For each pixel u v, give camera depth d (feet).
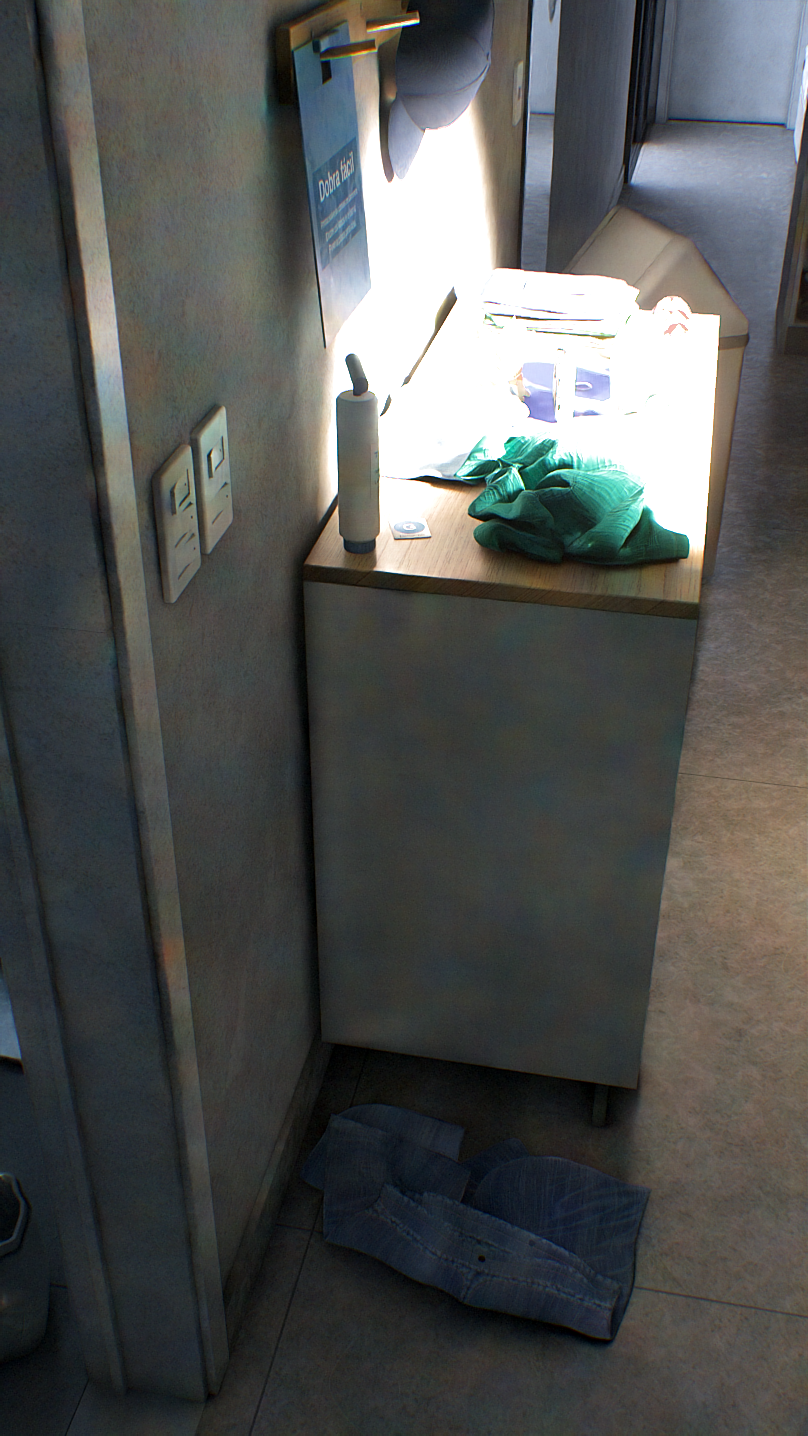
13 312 3.345
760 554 12.121
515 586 5.428
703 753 9.609
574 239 16.203
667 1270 6.250
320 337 5.623
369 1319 6.040
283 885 6.039
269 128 4.681
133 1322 5.514
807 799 9.179
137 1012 4.561
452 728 5.834
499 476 5.847
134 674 3.916
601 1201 6.191
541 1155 6.772
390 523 5.861
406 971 6.614
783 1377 5.832
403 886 6.340
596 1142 6.839
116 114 3.478
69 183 3.194
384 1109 6.696
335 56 4.954
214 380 4.421
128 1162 4.985
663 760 5.717
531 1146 6.816
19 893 4.376
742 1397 5.759
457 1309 6.083
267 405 5.014
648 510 5.714
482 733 5.818
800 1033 7.449
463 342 7.799
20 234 3.239
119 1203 5.123
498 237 10.187
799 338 16.304
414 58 5.977
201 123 4.058
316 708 5.913
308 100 4.808
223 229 4.346
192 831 4.716
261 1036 5.957
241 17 4.290
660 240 10.220
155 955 4.462
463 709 5.773
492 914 6.327
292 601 5.656
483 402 6.791
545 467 5.794
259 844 5.577
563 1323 5.915
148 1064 4.686
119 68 3.465
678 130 27.219
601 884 6.117
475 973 6.537
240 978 5.523
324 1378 5.815
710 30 27.089
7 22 2.995
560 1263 6.097
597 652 5.511
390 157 6.283
